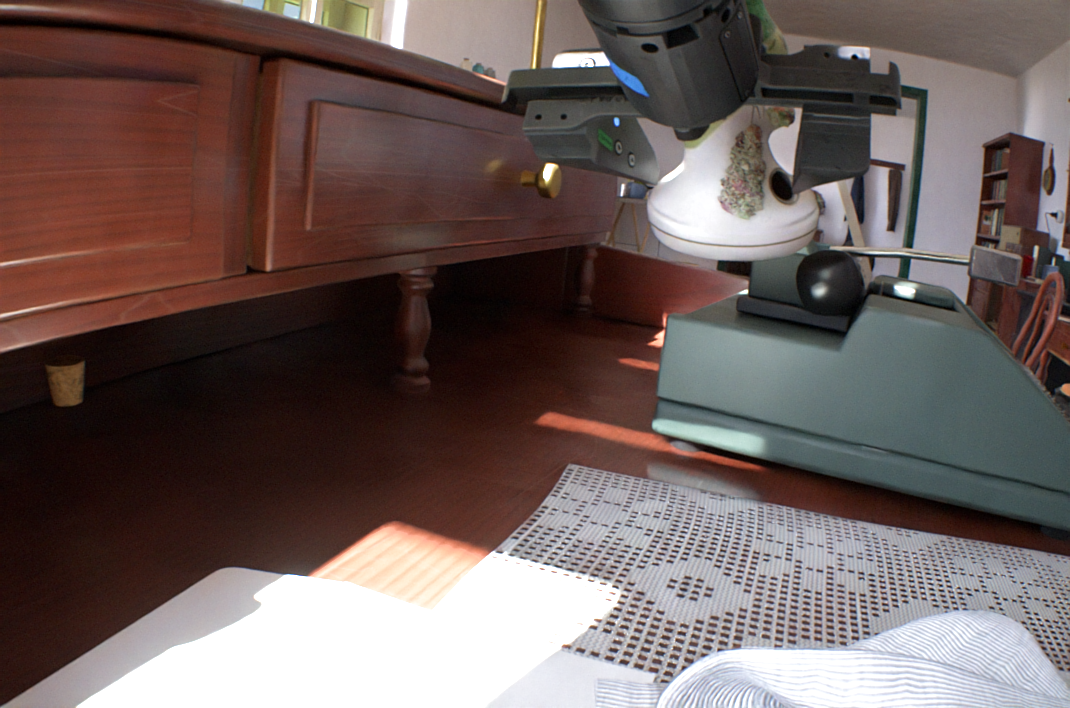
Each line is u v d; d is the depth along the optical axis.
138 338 0.450
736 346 0.385
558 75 0.296
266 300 0.572
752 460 0.413
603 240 0.796
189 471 0.322
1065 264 2.966
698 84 0.236
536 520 0.317
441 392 0.488
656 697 0.183
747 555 0.298
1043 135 3.766
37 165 0.178
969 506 0.334
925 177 4.921
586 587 0.266
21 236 0.179
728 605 0.257
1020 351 2.531
